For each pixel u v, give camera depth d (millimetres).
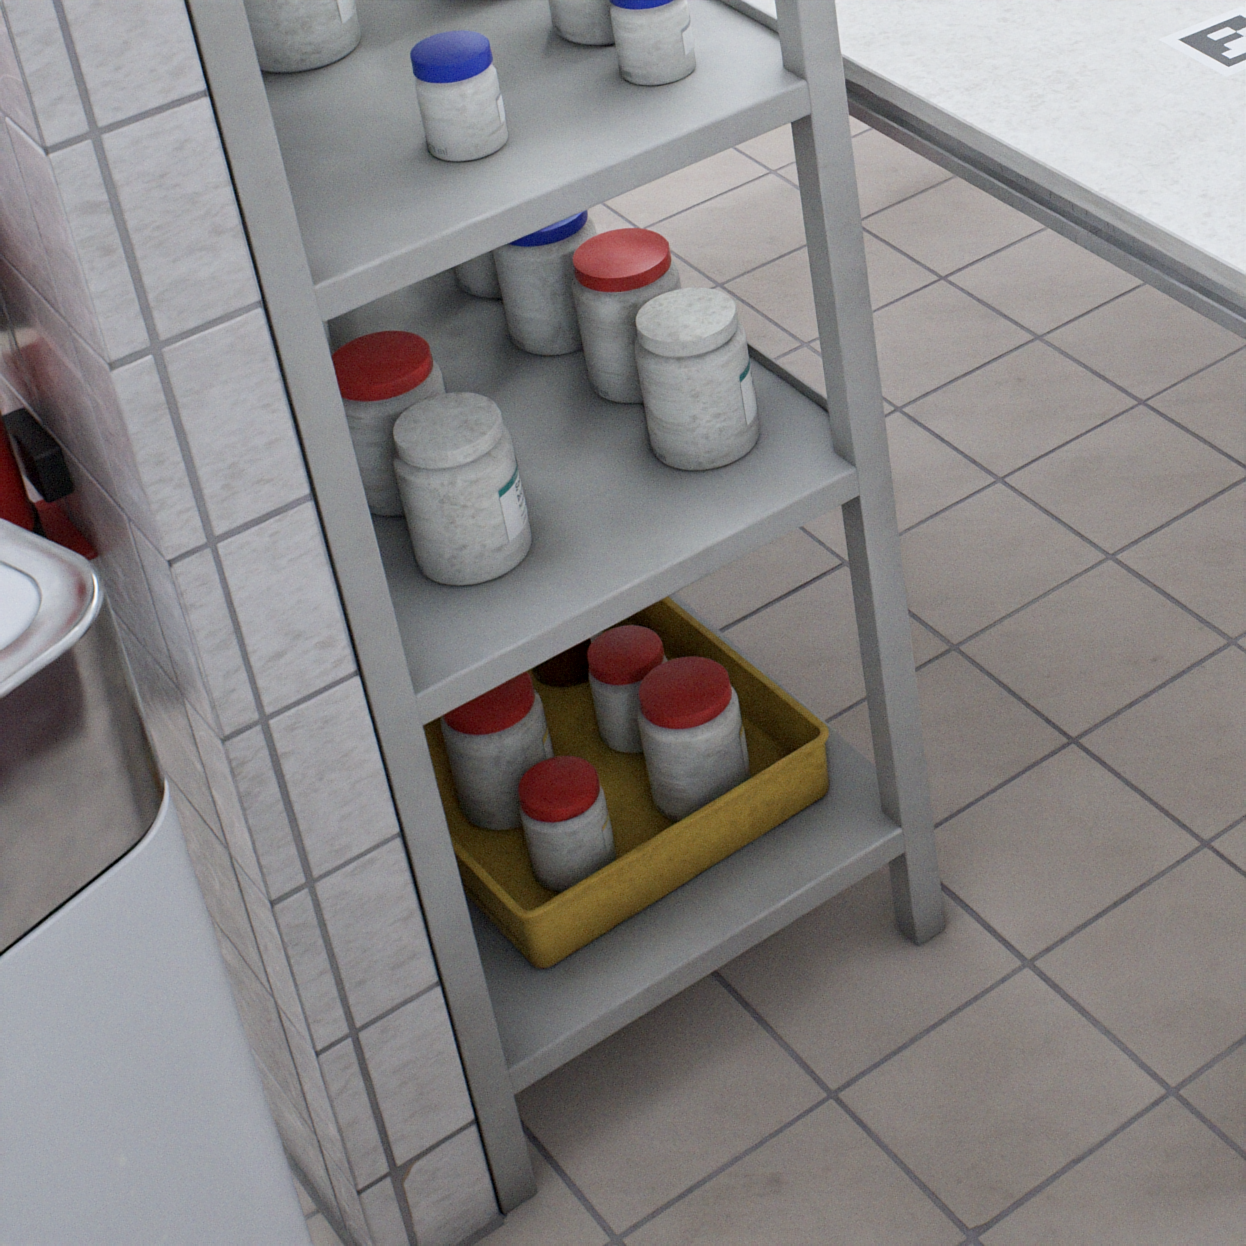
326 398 1680
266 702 1734
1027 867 2352
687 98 1833
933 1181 2065
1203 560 2714
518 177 1751
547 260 2132
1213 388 2981
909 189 3418
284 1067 1994
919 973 2253
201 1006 1255
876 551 2063
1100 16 1993
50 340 1675
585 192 1755
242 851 1806
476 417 1898
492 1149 2028
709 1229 2040
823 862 2181
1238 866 2337
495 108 1772
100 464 1697
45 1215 1198
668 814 2224
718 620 2682
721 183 3464
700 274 3270
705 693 2188
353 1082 1907
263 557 1691
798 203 3405
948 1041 2186
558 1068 2189
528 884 2176
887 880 2350
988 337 3103
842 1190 2063
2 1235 1178
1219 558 2715
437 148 1773
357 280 1664
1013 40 1968
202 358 1609
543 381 2148
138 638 1814
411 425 1895
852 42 1983
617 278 2054
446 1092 1971
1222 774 2439
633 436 2072
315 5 1888
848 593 2706
